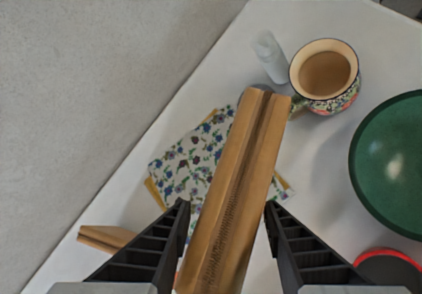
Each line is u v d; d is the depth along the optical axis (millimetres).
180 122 603
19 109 575
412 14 1320
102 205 629
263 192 151
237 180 152
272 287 478
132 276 102
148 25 654
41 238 813
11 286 843
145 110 794
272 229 133
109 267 103
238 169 155
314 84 513
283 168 511
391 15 500
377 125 438
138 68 702
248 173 154
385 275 425
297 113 484
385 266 427
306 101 452
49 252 867
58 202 778
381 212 406
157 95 792
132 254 112
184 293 130
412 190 430
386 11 508
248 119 169
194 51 789
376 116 431
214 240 139
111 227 570
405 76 473
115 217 611
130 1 597
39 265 870
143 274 101
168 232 129
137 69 702
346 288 85
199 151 571
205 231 140
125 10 601
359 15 519
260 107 172
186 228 144
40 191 720
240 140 162
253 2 601
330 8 540
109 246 496
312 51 452
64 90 613
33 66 547
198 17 733
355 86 435
